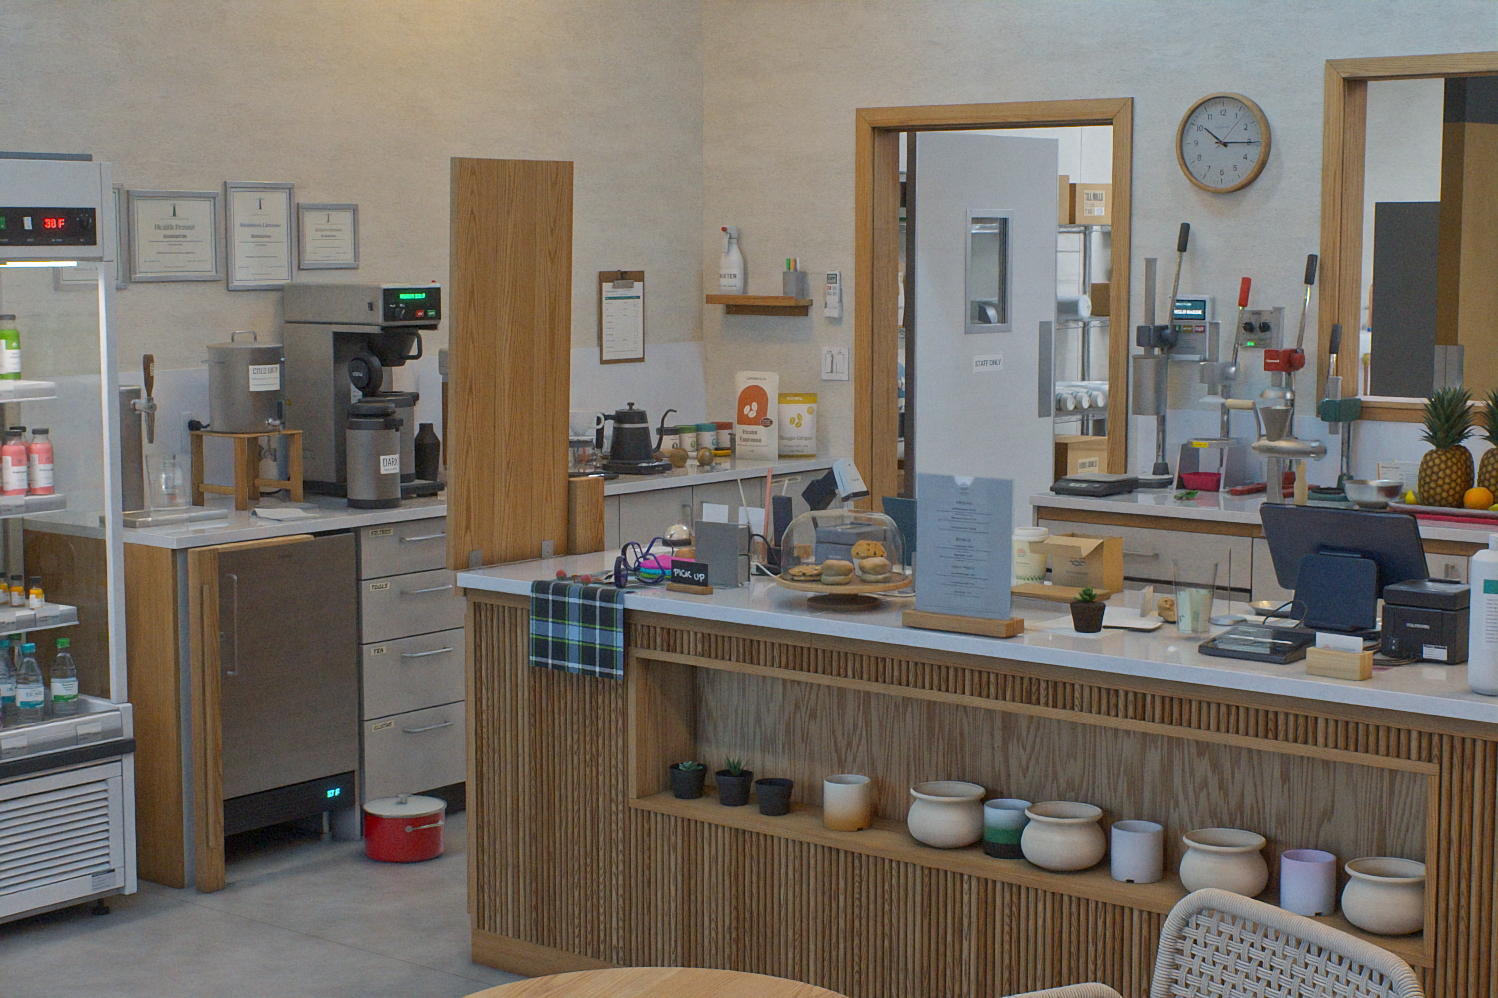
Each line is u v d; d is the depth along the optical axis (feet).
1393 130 40.409
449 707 23.019
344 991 17.927
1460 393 22.250
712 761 17.787
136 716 20.867
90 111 21.947
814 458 27.332
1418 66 22.887
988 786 16.259
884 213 27.196
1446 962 13.630
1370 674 13.964
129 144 22.295
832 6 27.177
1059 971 15.245
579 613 17.434
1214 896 10.830
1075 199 32.863
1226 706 14.343
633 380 27.812
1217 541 22.414
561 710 17.793
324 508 22.426
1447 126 27.407
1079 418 35.484
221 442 23.293
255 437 23.124
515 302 18.557
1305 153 23.737
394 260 24.902
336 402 23.308
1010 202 29.022
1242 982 10.676
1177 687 14.518
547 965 18.109
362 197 24.510
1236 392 24.421
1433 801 13.561
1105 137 35.514
